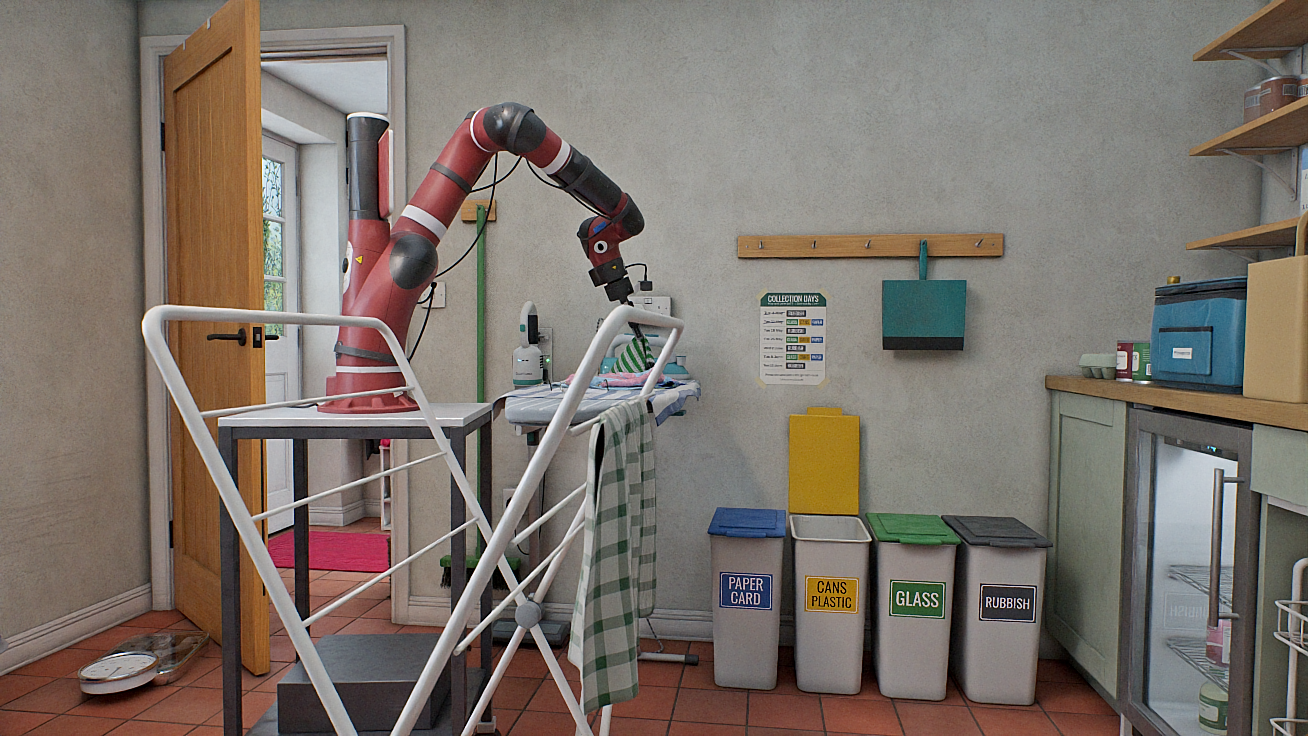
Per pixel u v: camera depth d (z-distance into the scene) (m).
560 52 2.624
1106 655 2.049
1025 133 2.446
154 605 2.890
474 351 2.708
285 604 0.791
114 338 2.734
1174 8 2.376
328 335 4.186
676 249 2.603
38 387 2.450
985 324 2.487
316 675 0.788
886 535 2.191
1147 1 2.385
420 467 2.752
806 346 2.560
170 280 2.820
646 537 1.119
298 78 3.630
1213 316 1.620
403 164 2.693
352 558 3.576
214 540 2.583
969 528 2.260
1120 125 2.410
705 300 2.598
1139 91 2.399
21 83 2.381
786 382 2.574
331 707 0.788
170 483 2.880
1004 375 2.486
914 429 2.529
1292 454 1.339
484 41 2.656
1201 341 1.650
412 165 2.708
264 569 0.791
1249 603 1.469
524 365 2.513
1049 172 2.442
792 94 2.533
